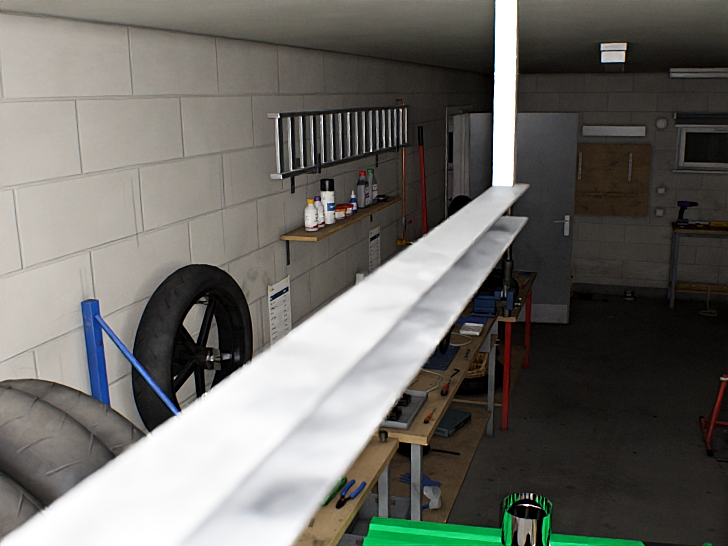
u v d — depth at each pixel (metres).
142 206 2.192
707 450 4.505
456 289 0.685
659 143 7.634
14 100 1.684
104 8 1.670
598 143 7.838
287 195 3.167
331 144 3.361
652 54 4.051
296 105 3.194
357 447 0.381
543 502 2.400
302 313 3.403
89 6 1.624
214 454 0.272
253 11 1.837
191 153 2.428
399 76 4.644
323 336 0.405
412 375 0.481
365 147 3.797
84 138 1.926
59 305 1.878
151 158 2.218
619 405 5.279
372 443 2.818
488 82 7.782
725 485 4.141
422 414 3.067
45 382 1.329
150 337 2.102
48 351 1.849
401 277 0.533
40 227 1.796
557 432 4.885
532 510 2.434
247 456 0.270
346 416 0.418
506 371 4.842
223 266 2.680
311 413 0.422
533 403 5.357
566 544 2.394
